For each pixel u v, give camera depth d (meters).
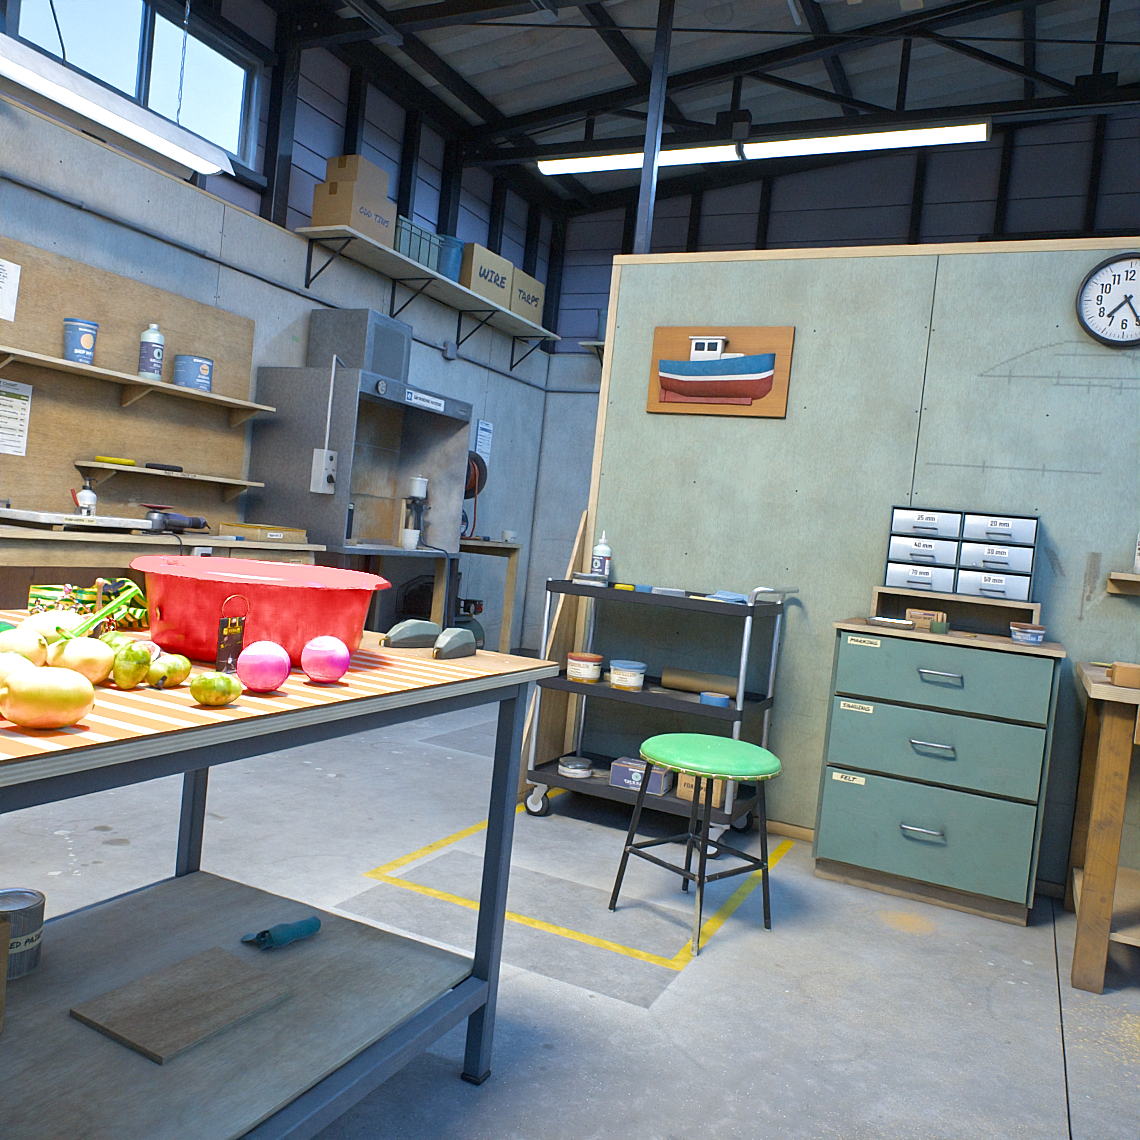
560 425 7.358
